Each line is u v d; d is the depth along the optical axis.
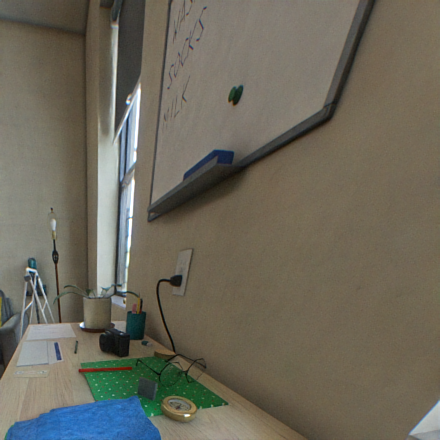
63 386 0.473
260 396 0.411
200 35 0.482
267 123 0.353
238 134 0.407
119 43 1.247
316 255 0.306
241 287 0.434
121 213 1.644
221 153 0.402
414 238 0.222
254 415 0.373
